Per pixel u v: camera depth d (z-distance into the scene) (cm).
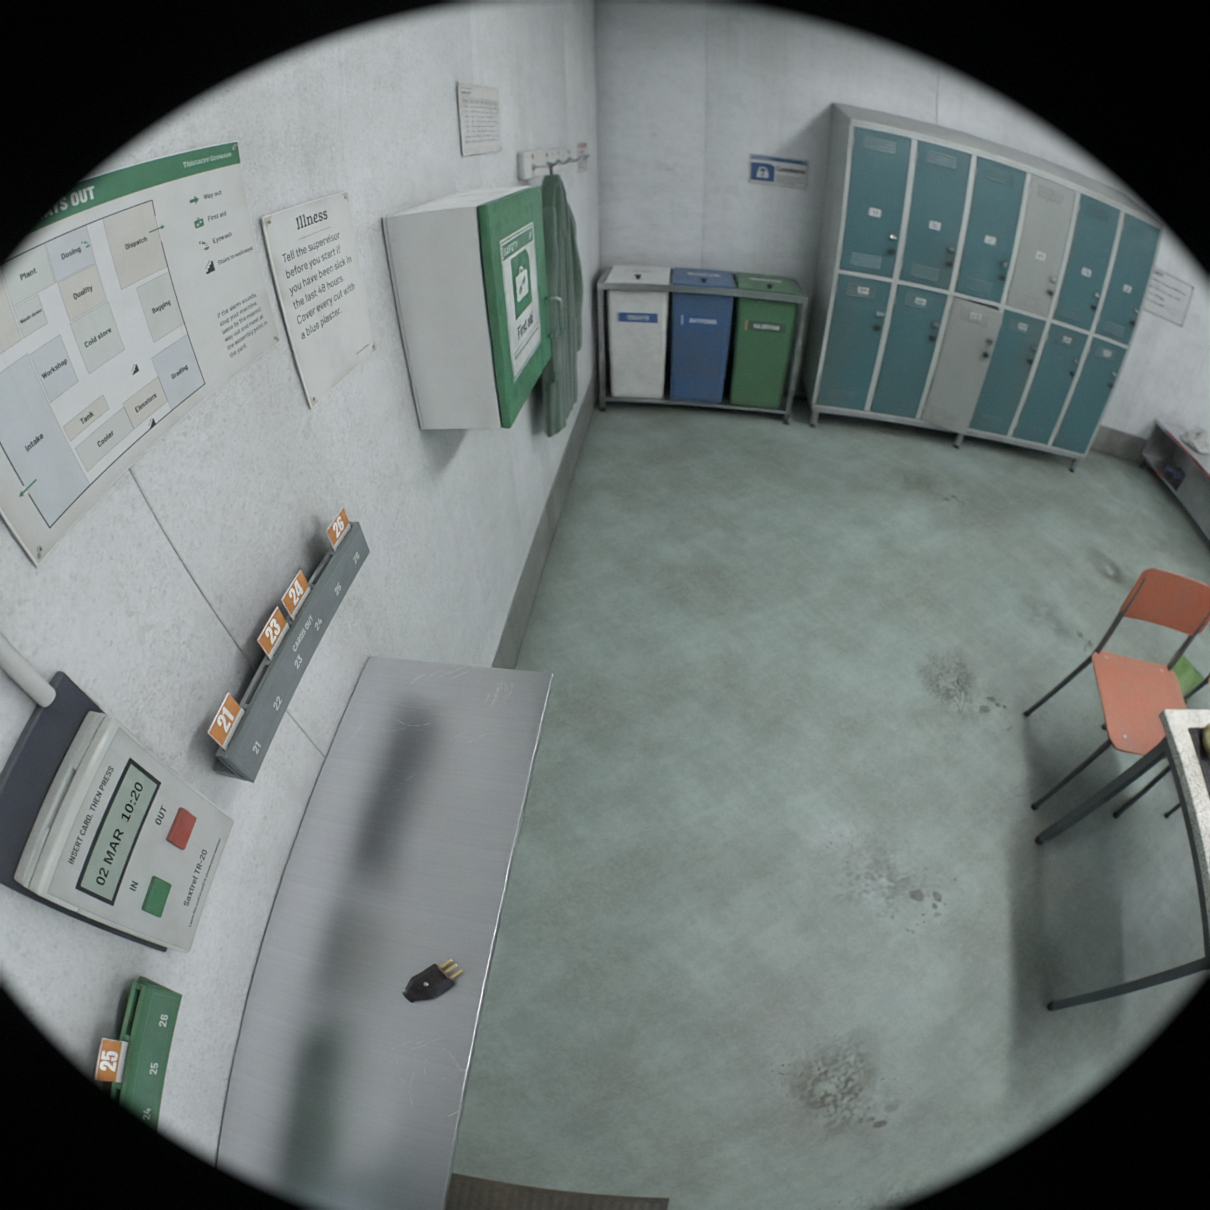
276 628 64.8
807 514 266.0
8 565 31.2
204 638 58.1
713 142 226.3
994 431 297.3
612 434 314.0
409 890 72.5
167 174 32.4
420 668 98.1
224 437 56.5
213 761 59.9
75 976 32.9
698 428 318.4
